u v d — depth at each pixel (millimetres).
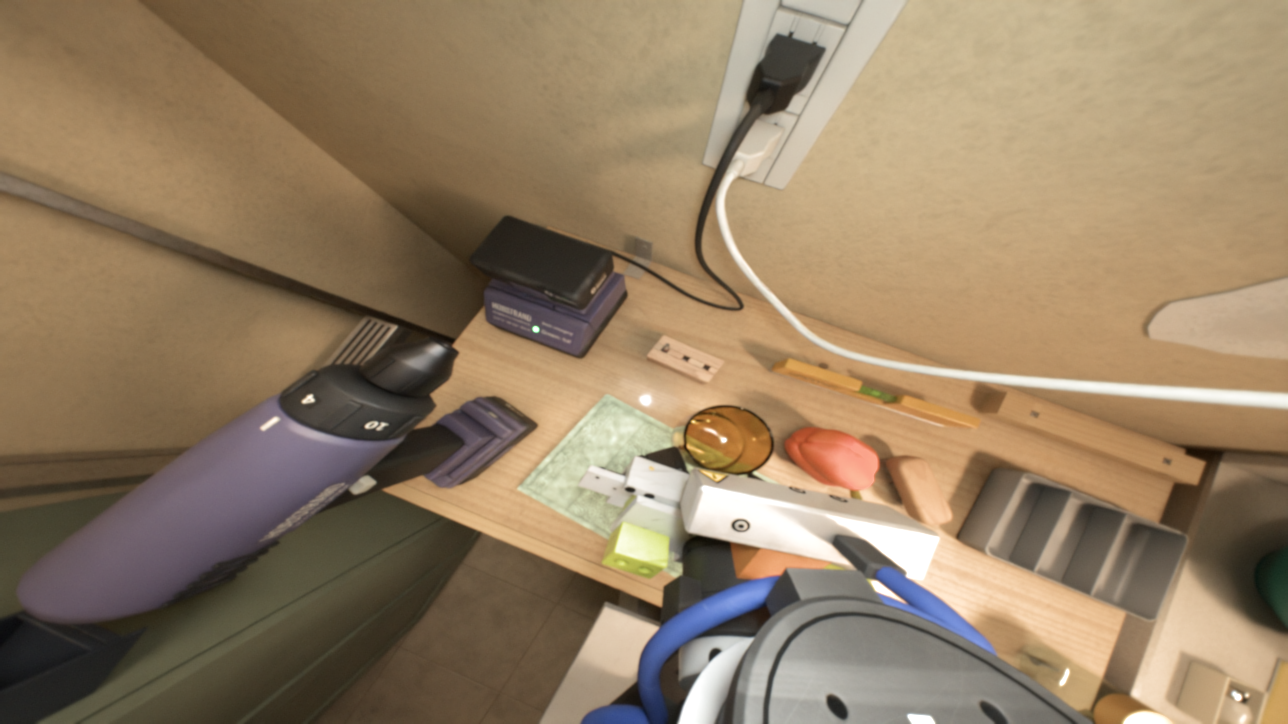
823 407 354
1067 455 346
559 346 332
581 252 259
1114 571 322
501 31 186
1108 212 160
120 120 304
